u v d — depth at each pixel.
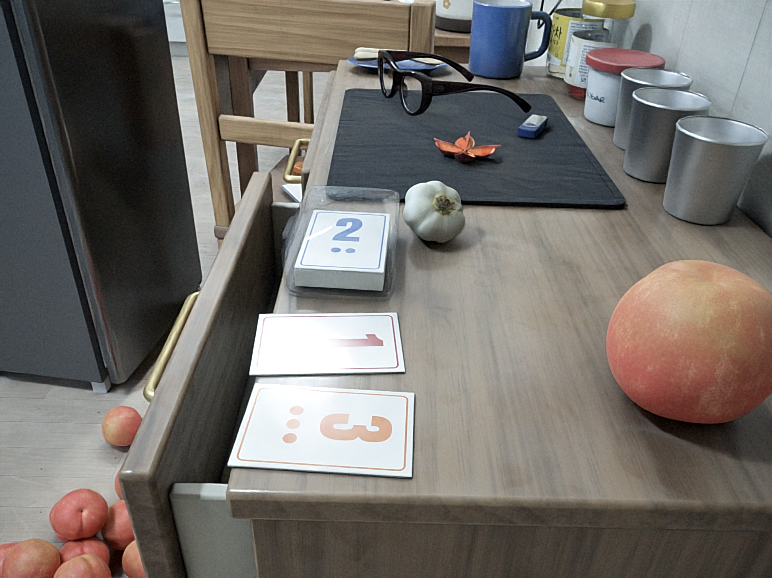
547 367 0.374
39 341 1.444
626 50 0.751
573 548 0.323
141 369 1.590
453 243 0.495
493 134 0.692
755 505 0.296
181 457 0.360
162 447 0.330
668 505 0.295
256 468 0.305
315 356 0.373
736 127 0.537
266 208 0.608
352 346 0.382
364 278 0.425
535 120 0.701
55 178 1.238
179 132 1.618
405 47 1.006
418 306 0.422
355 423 0.329
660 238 0.512
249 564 0.367
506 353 0.383
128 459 0.322
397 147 0.651
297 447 0.314
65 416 1.449
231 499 0.293
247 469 0.304
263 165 2.696
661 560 0.328
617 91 0.711
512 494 0.296
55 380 1.548
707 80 0.650
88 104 1.223
